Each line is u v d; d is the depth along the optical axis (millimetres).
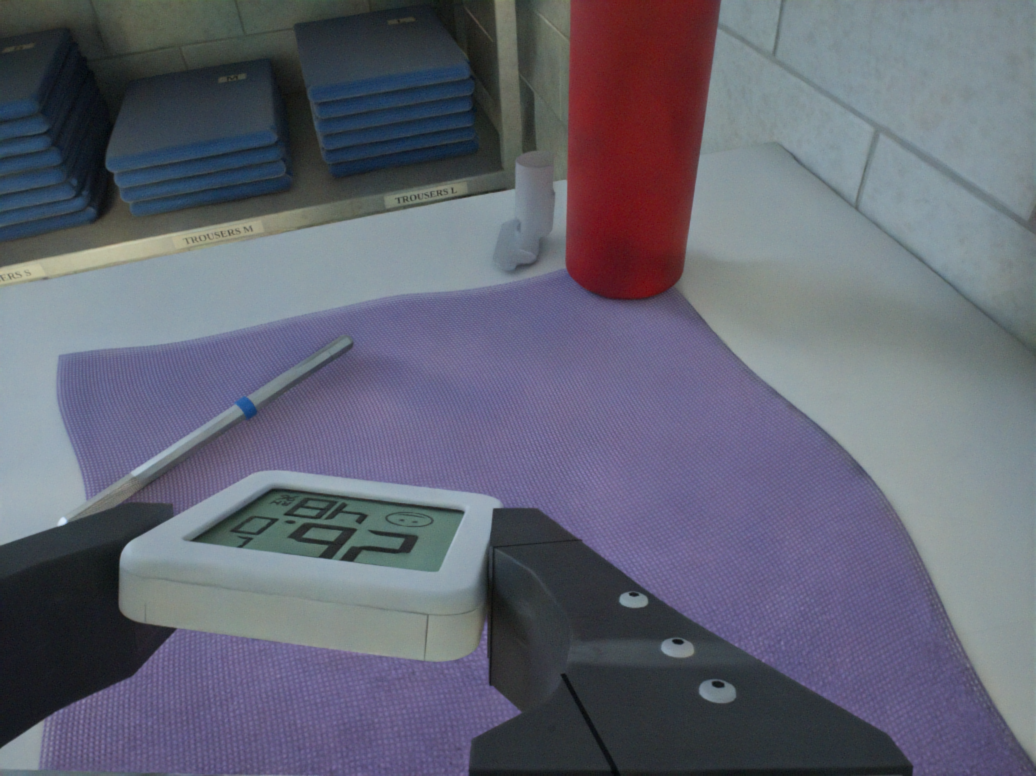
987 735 190
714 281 344
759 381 292
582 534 244
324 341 322
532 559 119
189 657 217
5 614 107
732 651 90
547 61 847
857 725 75
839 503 247
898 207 363
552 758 70
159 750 197
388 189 963
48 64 897
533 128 969
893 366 297
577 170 303
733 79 480
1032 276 297
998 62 288
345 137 950
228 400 298
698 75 271
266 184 955
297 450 277
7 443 287
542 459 268
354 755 195
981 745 188
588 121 284
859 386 289
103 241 904
